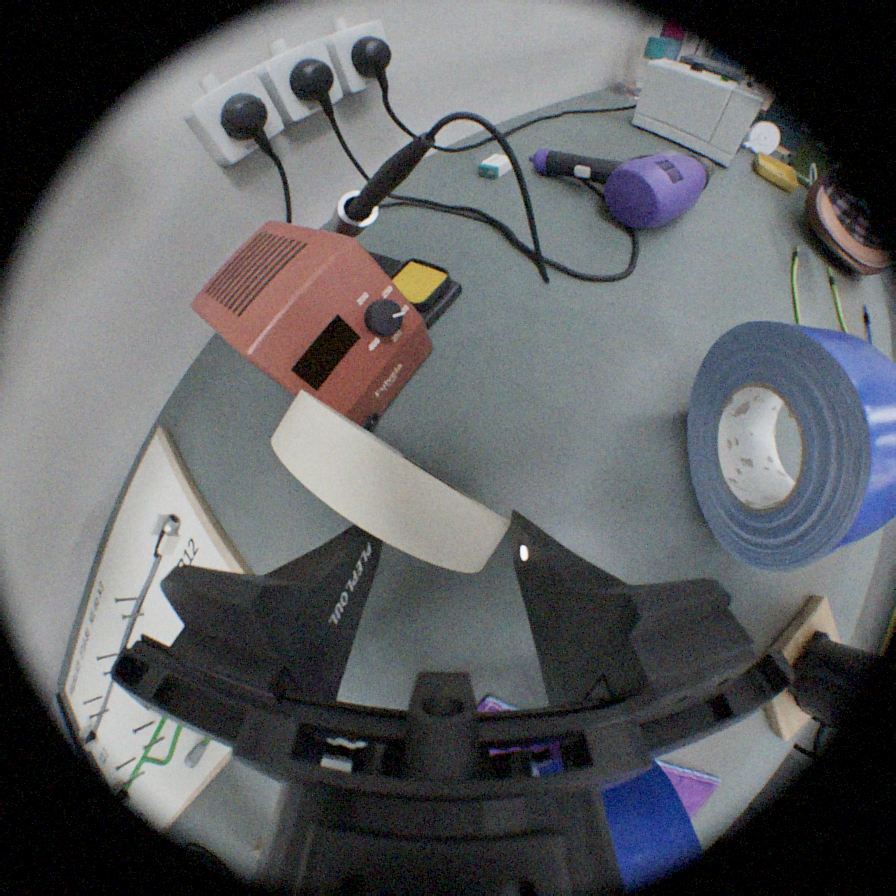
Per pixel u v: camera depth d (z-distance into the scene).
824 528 0.067
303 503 0.212
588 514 0.184
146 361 0.233
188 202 0.170
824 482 0.068
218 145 0.133
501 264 0.243
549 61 0.285
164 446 0.237
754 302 0.203
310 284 0.137
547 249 0.243
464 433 0.209
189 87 0.094
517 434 0.204
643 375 0.202
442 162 0.311
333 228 0.182
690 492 0.176
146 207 0.140
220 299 0.148
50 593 0.189
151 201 0.140
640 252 0.232
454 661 0.171
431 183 0.296
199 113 0.103
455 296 0.233
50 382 0.139
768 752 0.099
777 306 0.198
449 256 0.253
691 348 0.201
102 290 0.149
